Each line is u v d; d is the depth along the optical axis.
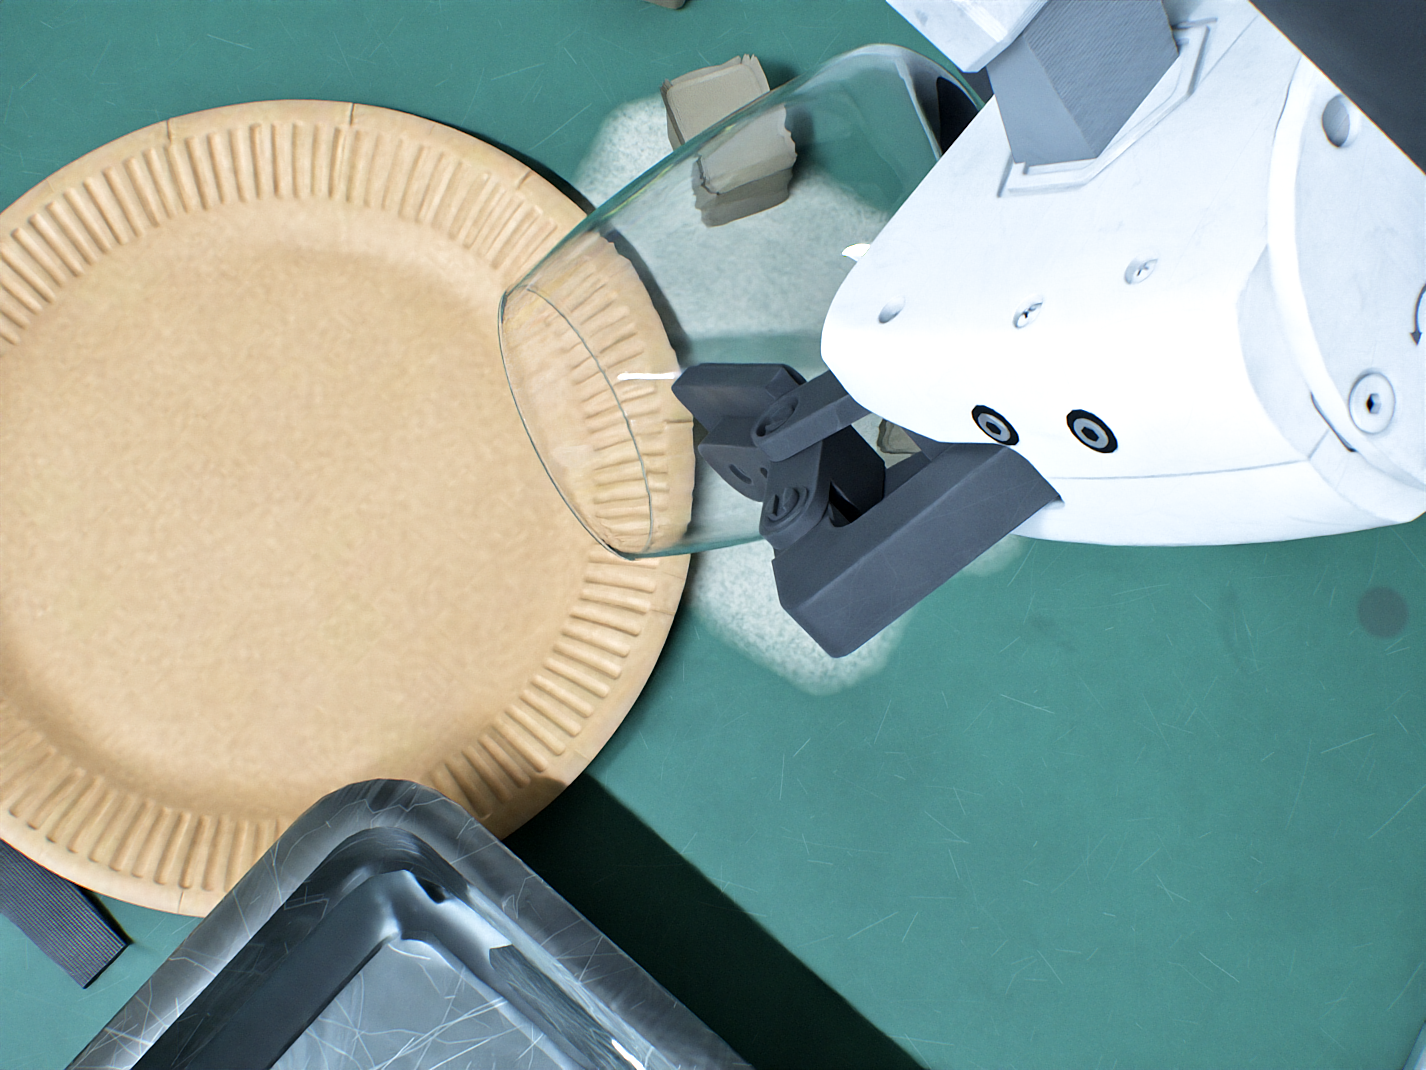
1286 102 0.272
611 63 0.631
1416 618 0.583
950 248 0.333
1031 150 0.330
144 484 0.594
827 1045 0.552
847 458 0.371
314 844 0.507
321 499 0.593
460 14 0.636
